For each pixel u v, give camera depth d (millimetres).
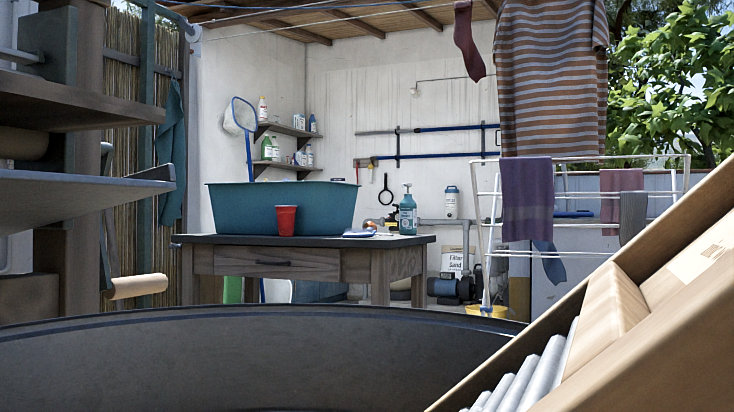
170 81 2799
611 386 105
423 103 5208
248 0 4037
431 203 5162
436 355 507
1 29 2797
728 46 5086
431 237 2203
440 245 5122
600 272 330
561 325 367
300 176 5536
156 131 2714
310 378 543
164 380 512
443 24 5111
